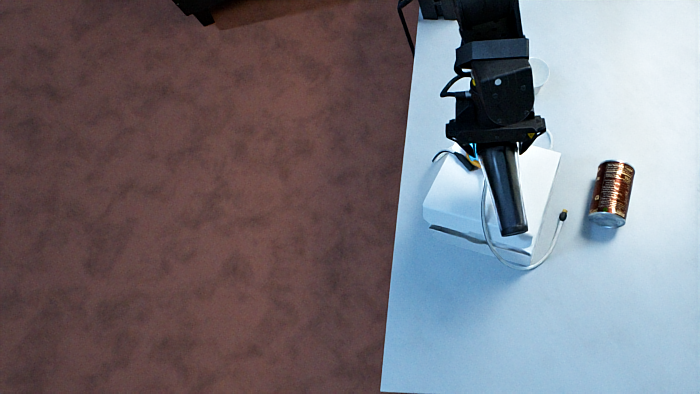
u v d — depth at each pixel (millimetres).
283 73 1953
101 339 1722
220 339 1723
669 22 976
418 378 825
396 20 2007
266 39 1987
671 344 838
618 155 913
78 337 1724
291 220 1819
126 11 2013
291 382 1691
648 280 862
